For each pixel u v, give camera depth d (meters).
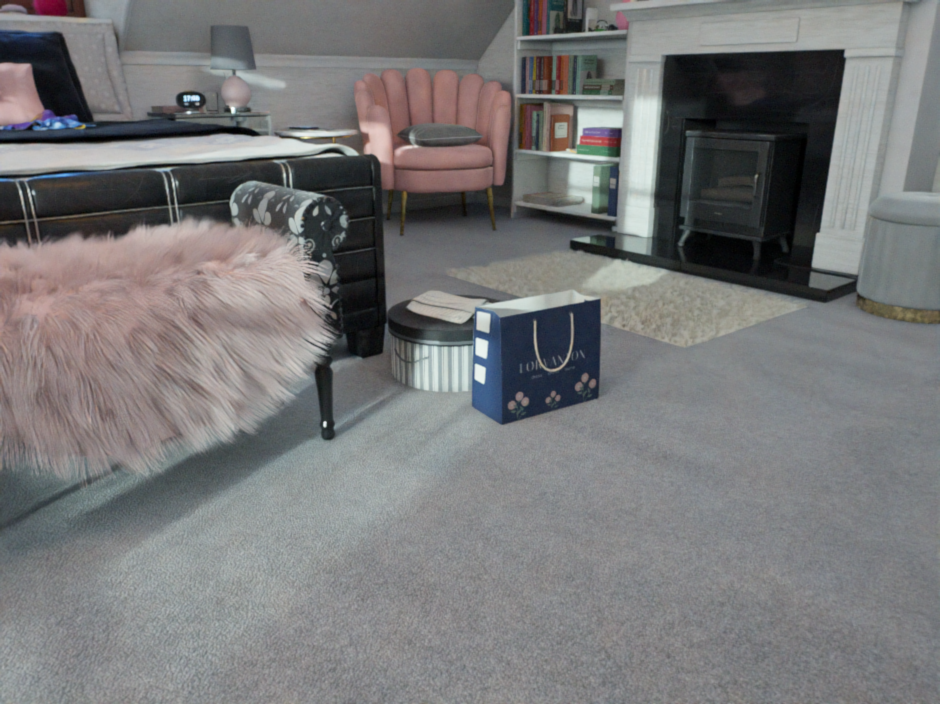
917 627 1.121
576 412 1.854
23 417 1.191
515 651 1.073
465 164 3.948
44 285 1.285
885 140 2.853
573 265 3.329
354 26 4.056
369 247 2.124
